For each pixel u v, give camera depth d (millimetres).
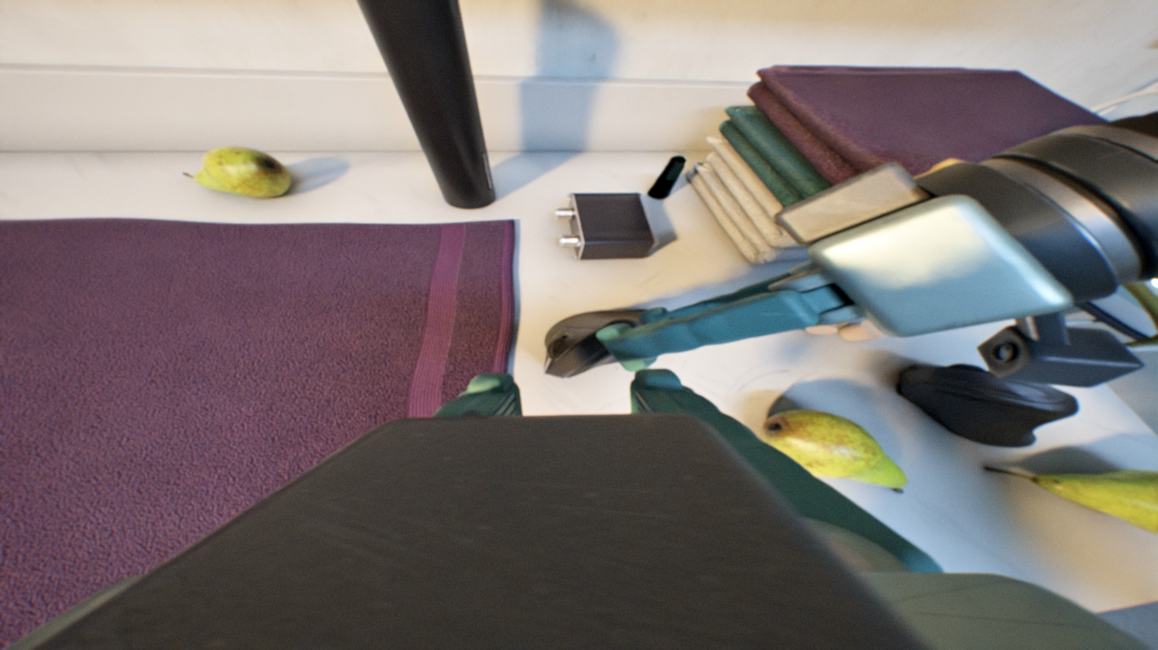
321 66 289
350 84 292
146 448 208
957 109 235
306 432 219
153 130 320
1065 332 109
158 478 201
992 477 239
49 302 251
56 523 187
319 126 331
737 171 305
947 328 88
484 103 321
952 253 82
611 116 348
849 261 93
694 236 338
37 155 330
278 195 321
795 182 247
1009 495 234
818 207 113
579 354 203
